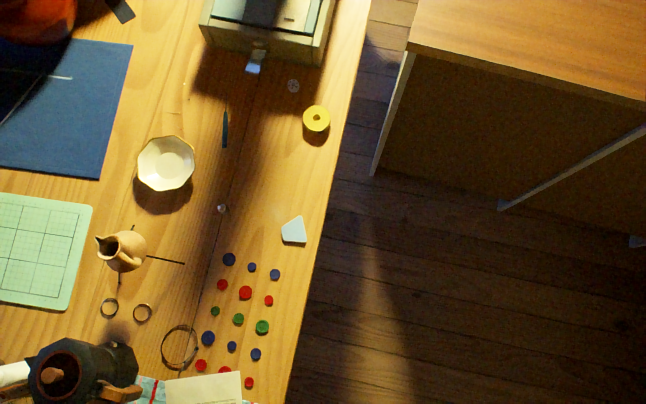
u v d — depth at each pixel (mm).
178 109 811
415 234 1521
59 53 837
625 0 746
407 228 1526
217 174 784
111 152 795
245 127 802
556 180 1151
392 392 1416
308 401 1414
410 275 1492
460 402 1407
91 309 738
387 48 1670
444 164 1290
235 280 744
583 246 1504
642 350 1430
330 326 1461
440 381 1421
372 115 1615
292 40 754
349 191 1556
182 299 739
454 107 960
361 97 1630
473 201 1542
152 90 819
